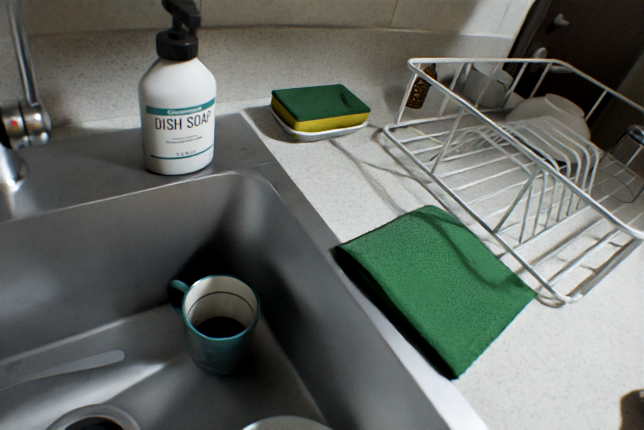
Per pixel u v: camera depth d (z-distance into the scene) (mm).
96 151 381
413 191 452
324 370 394
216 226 443
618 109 1502
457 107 663
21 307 356
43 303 369
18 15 255
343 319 341
